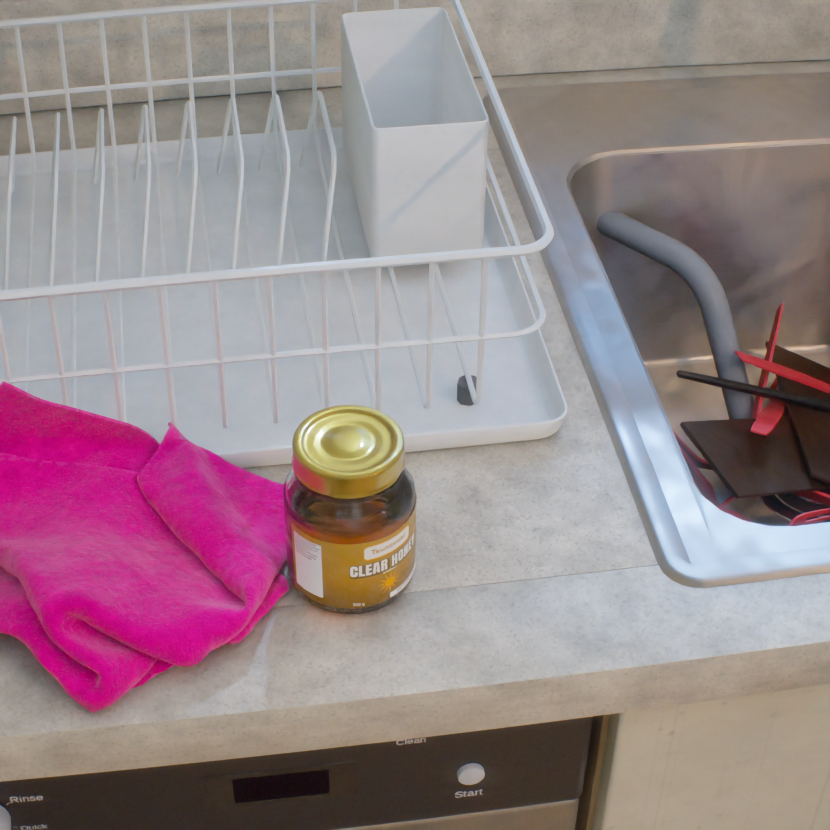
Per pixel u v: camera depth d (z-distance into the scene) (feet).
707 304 4.100
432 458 3.258
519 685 2.835
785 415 4.389
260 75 3.911
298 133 4.086
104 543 2.934
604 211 4.222
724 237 4.336
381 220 3.529
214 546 2.939
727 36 4.449
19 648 2.861
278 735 2.819
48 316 3.569
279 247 3.571
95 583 2.798
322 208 3.901
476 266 3.730
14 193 3.942
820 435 4.178
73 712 2.755
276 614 2.937
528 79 4.419
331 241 3.797
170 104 4.296
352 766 3.074
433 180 3.484
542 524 3.121
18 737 2.720
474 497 3.175
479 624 2.926
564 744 3.139
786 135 4.212
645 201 4.229
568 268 3.733
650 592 2.990
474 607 2.957
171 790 3.041
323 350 3.105
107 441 3.150
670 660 2.866
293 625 2.918
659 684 2.898
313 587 2.896
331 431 2.823
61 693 2.786
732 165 4.204
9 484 3.060
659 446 3.282
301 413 3.335
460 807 3.218
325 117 3.630
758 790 3.317
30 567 2.804
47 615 2.723
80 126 4.209
